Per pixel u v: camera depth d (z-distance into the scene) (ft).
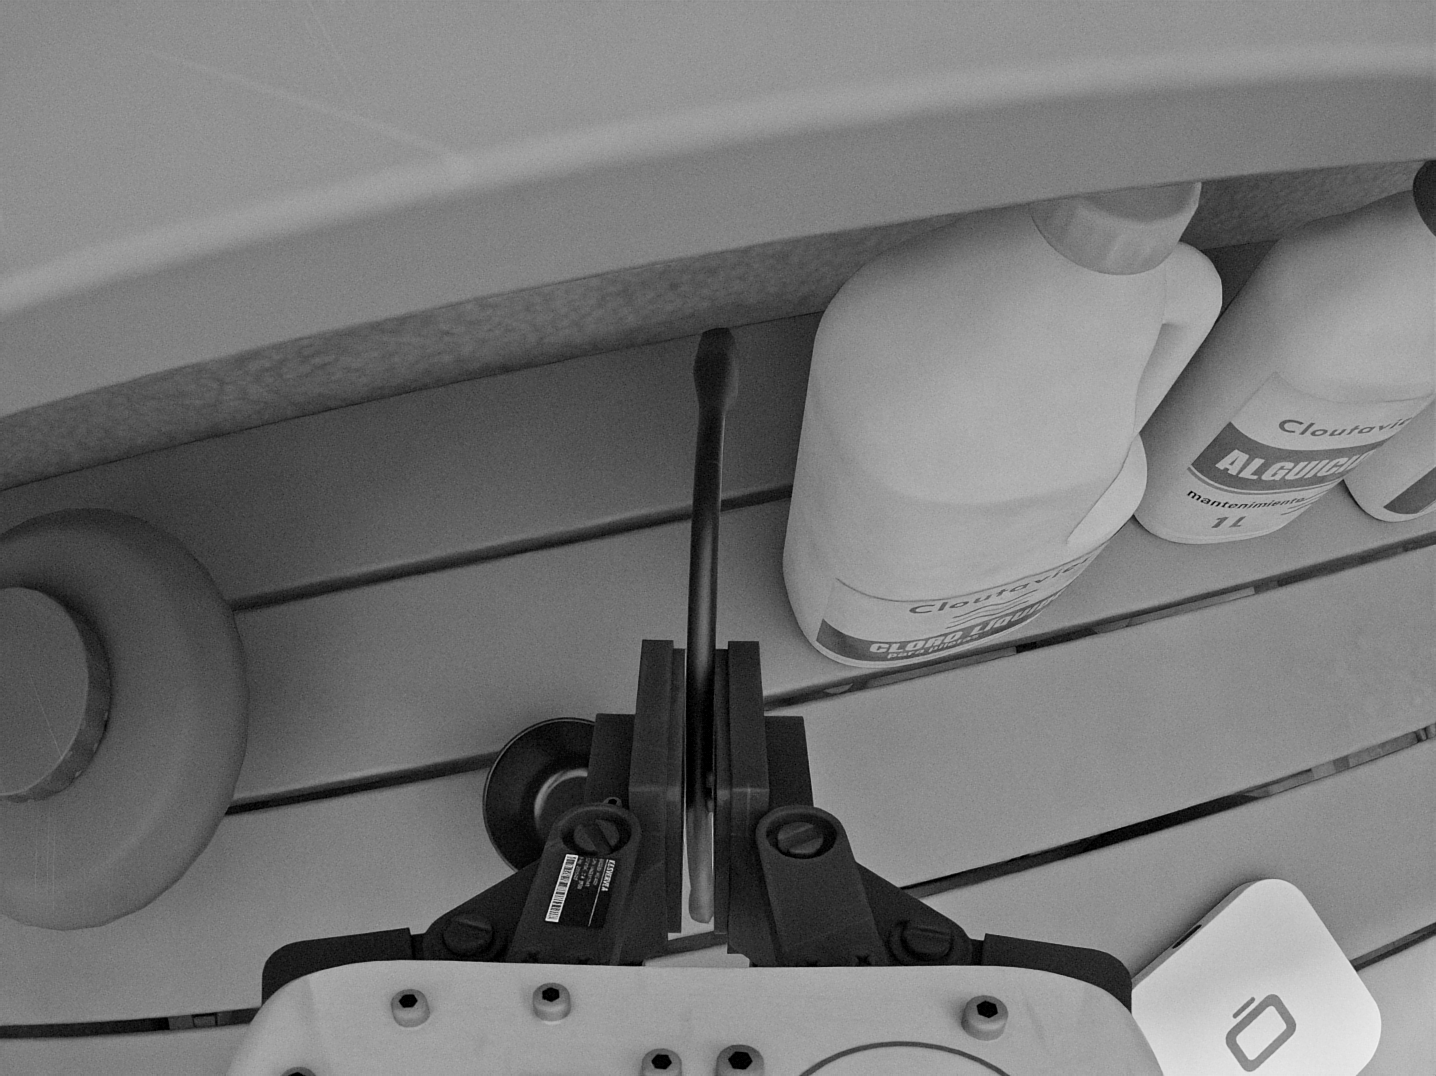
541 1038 0.345
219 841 1.512
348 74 0.294
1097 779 1.561
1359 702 1.597
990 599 1.336
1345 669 1.615
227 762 1.193
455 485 1.700
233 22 0.302
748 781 0.497
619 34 0.298
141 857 1.127
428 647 1.615
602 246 0.325
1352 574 1.667
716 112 0.290
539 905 0.436
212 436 1.814
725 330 0.776
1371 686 1.606
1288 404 1.235
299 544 1.665
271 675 1.597
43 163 0.286
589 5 0.302
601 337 1.826
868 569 1.208
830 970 0.383
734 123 0.291
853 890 0.449
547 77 0.293
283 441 1.722
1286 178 1.774
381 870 1.507
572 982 0.373
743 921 0.496
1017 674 1.612
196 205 0.279
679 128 0.289
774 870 0.459
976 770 1.565
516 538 1.676
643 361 1.773
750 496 1.718
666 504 1.694
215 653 1.218
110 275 0.279
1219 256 1.860
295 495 1.692
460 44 0.297
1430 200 0.983
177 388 1.651
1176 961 1.424
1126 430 0.963
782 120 0.292
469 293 0.331
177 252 0.279
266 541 1.666
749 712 0.544
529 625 1.629
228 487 1.695
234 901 1.484
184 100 0.292
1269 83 0.309
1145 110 0.313
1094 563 1.669
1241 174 0.356
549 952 0.413
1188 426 1.442
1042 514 1.063
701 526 0.594
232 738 1.202
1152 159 0.338
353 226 0.288
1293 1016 1.392
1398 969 1.457
